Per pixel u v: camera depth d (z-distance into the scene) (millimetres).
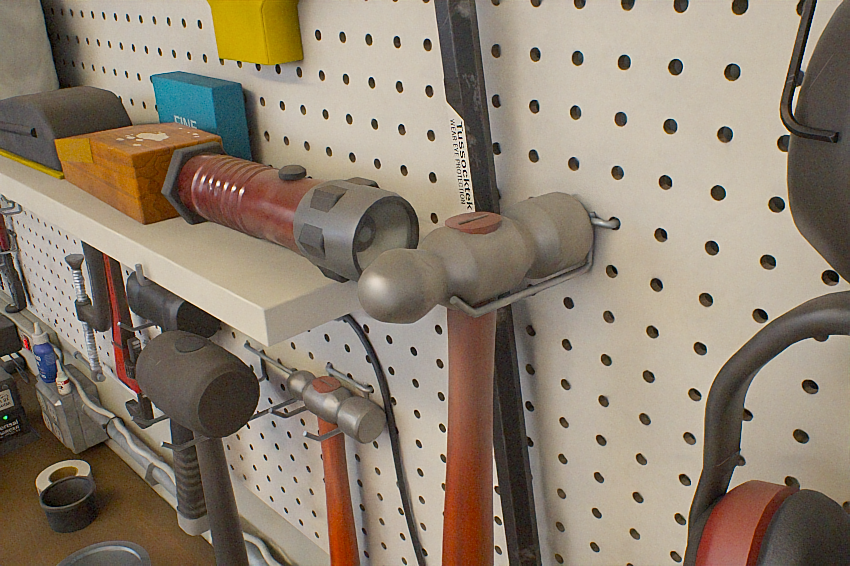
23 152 638
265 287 397
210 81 576
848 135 203
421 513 593
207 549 1034
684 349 375
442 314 500
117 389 1135
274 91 559
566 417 447
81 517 1073
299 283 400
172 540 1053
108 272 851
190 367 593
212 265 427
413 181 480
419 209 484
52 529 1082
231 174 442
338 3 478
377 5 454
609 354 410
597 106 367
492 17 396
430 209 476
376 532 654
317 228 380
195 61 627
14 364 1481
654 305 379
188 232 478
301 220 388
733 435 314
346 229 367
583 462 449
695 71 327
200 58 620
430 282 316
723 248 343
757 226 329
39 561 1026
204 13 594
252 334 389
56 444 1269
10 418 1255
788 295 329
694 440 393
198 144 500
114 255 496
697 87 329
